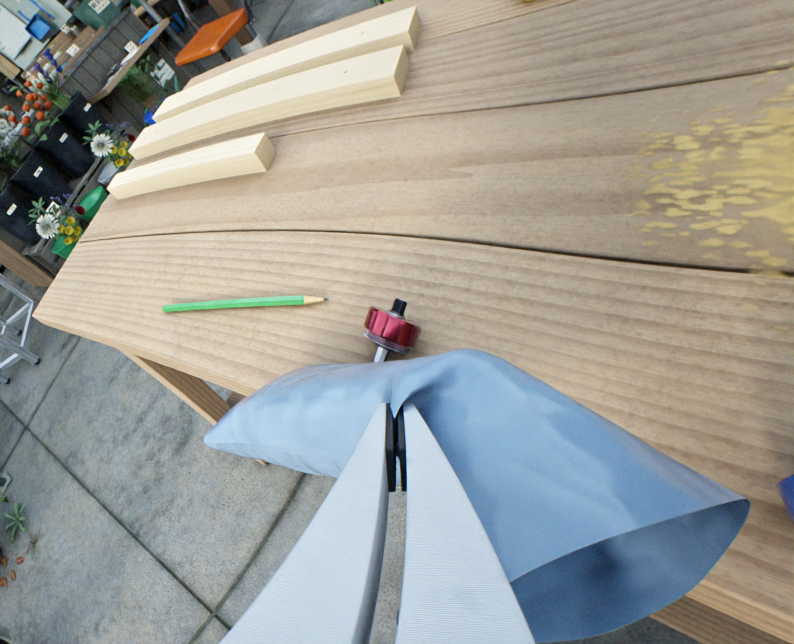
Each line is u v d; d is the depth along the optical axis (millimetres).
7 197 1853
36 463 1870
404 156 212
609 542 53
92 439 1621
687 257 61
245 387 277
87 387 1809
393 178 217
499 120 147
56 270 2299
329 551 53
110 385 1681
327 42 296
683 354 61
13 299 3207
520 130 134
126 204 558
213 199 392
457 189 171
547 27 116
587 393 93
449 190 176
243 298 305
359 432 111
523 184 132
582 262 101
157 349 365
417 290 185
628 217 82
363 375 113
